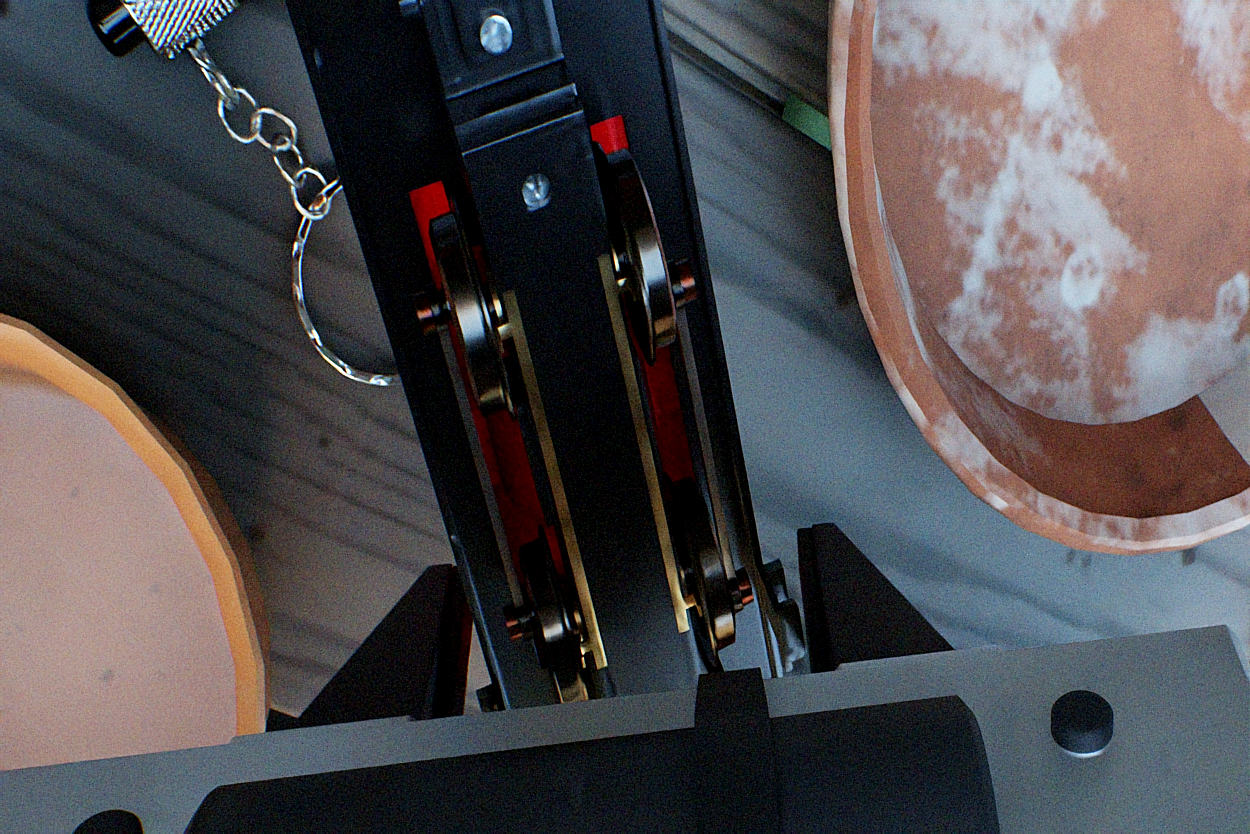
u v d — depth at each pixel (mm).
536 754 146
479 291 174
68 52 265
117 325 278
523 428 192
